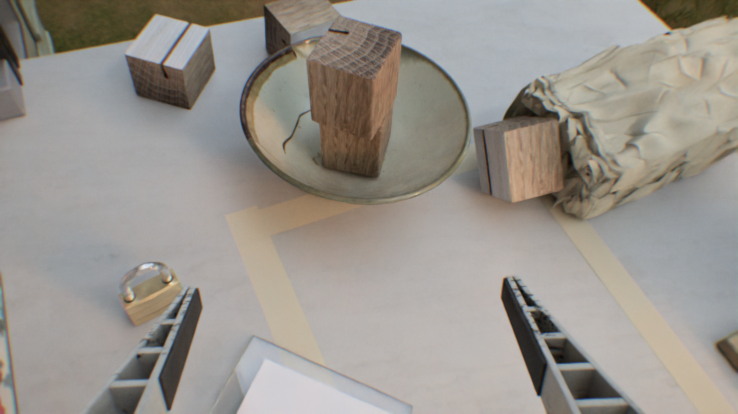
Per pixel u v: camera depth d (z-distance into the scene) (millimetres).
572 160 502
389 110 451
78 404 365
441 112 488
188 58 488
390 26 633
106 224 443
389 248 464
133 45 489
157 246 438
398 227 477
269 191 481
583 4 709
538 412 400
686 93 494
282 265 442
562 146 471
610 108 462
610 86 481
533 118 478
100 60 545
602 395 140
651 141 435
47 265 417
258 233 456
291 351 398
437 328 428
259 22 609
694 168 521
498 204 505
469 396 401
